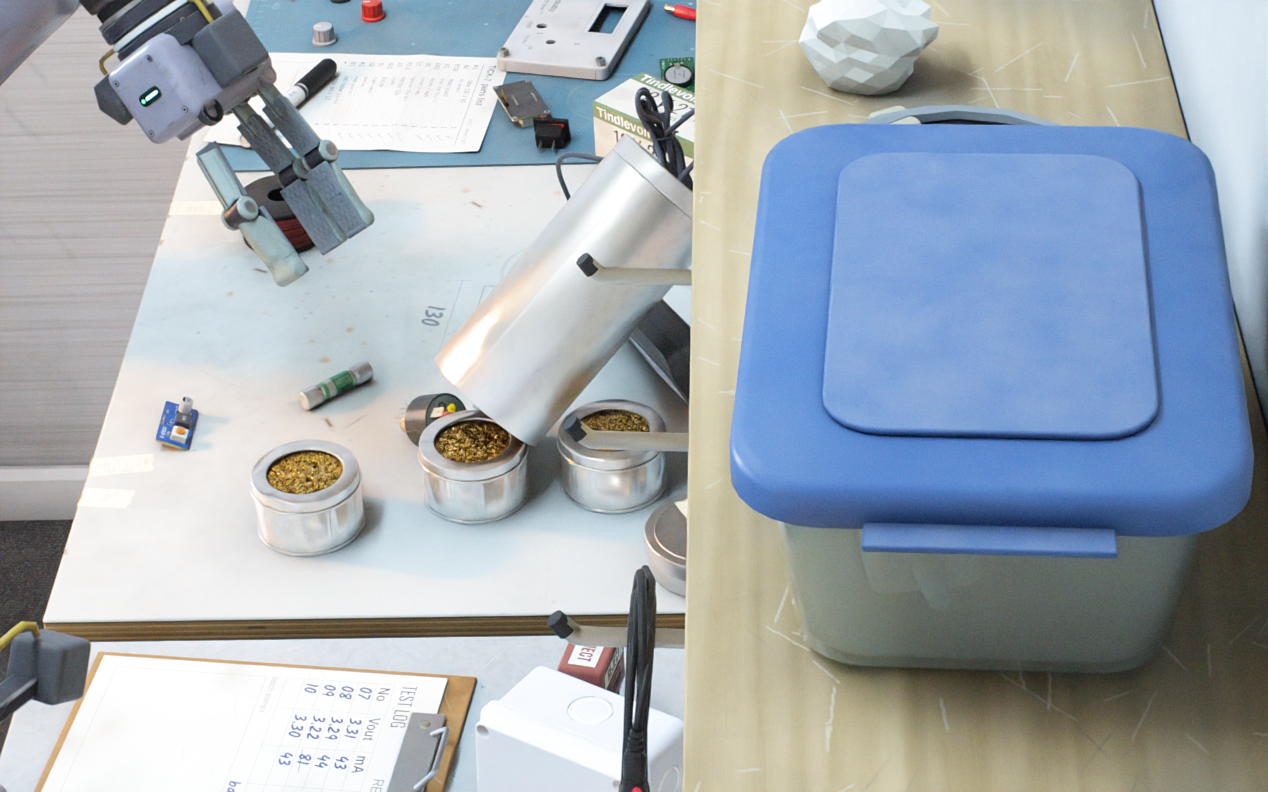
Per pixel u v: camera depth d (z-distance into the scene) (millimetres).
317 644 1669
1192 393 945
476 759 1581
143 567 1737
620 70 2225
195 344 1937
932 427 931
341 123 2175
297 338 1938
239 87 1726
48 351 3146
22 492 3241
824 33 1297
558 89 2204
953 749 947
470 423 1794
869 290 1000
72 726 1612
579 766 1431
